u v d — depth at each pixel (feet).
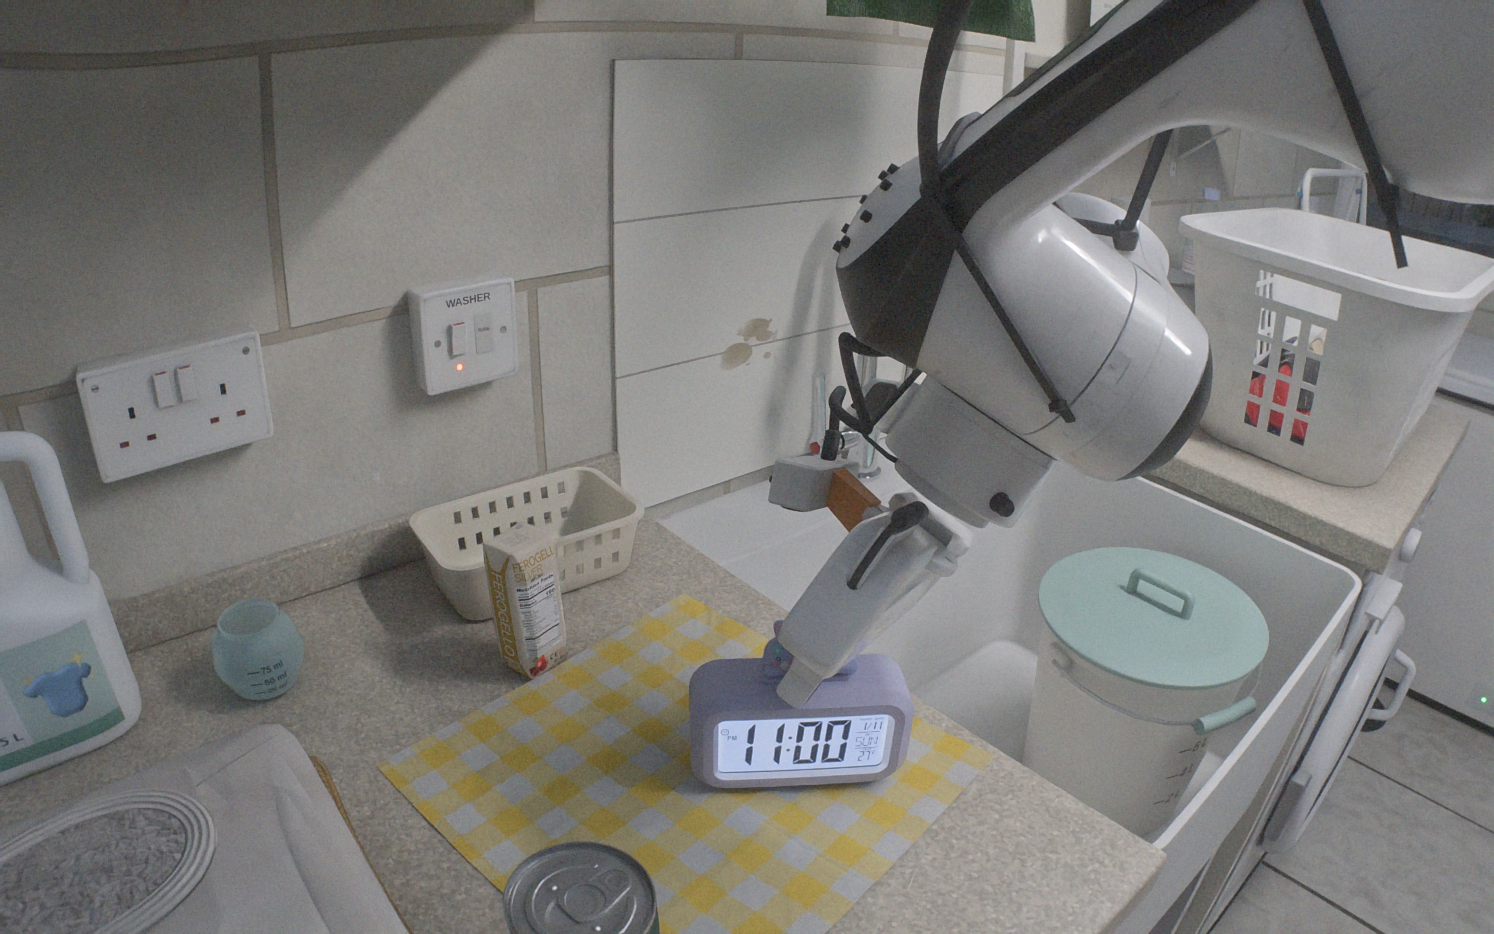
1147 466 1.256
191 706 1.862
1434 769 5.512
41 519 1.798
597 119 2.507
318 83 1.942
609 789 1.790
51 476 1.556
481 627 2.283
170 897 1.135
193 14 1.676
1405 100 0.678
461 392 2.529
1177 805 3.170
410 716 1.943
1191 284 4.262
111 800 1.278
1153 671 2.652
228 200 1.895
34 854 1.174
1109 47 0.822
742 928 1.479
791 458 1.694
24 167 1.561
